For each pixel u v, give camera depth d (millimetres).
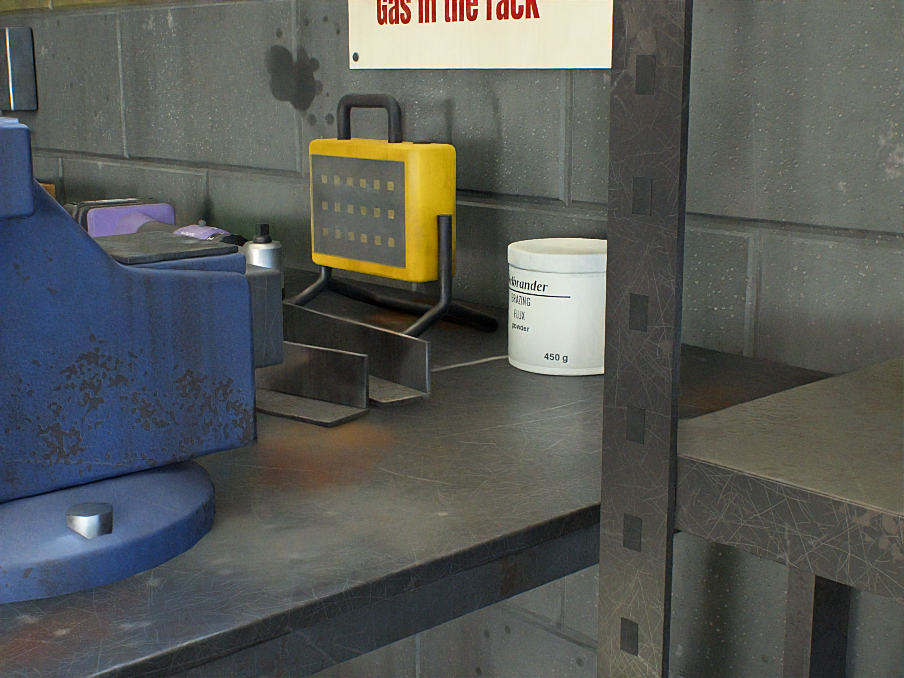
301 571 569
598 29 1053
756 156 962
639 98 528
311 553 590
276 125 1426
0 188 516
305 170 1398
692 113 1001
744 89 962
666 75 516
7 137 515
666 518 550
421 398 859
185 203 1600
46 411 571
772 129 949
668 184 523
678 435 574
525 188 1149
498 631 1266
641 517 560
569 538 717
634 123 532
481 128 1181
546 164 1125
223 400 634
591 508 653
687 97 514
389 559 582
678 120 515
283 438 773
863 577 488
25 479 570
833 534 495
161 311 603
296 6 1373
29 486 571
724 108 978
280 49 1396
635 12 523
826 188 922
